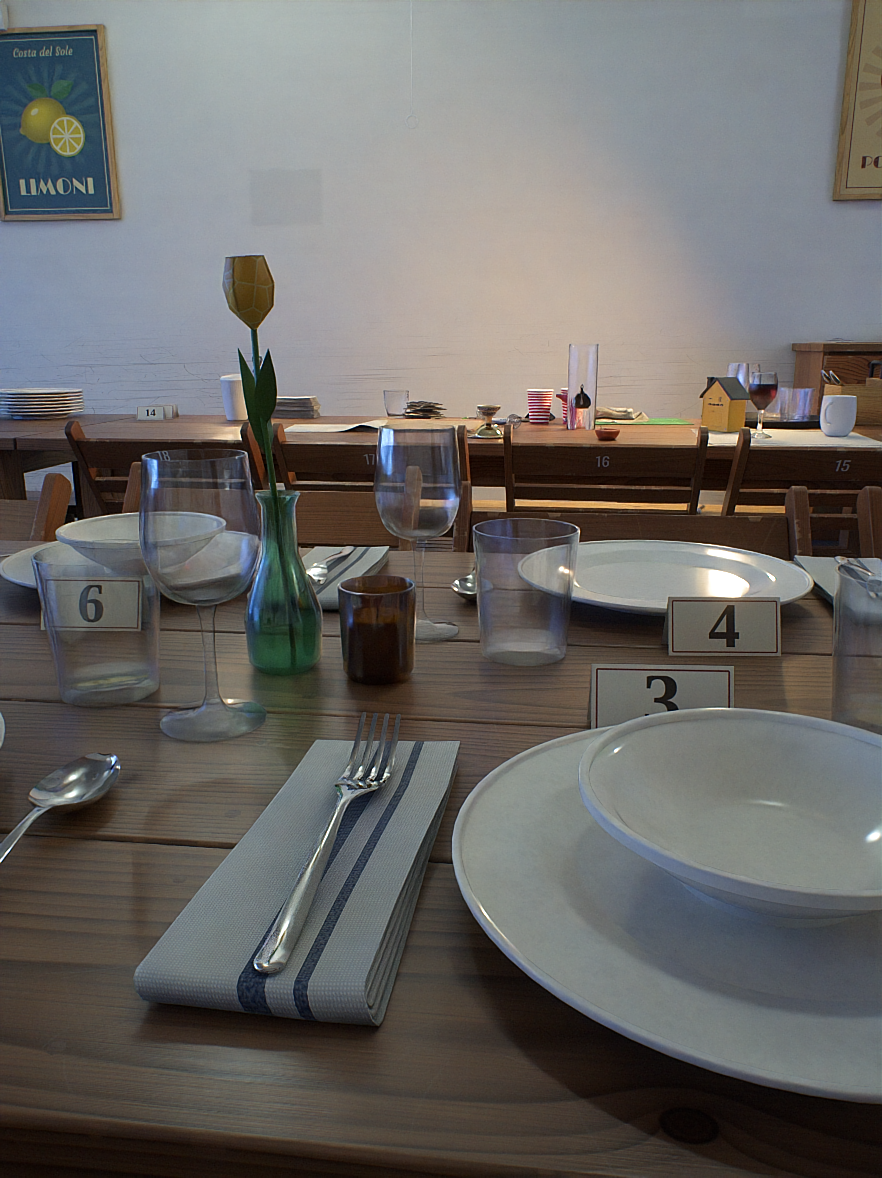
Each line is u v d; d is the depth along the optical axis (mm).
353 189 3802
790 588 815
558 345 3861
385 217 3814
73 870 416
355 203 3815
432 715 590
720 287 3725
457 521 1171
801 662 686
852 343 3295
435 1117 283
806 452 1945
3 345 4158
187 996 323
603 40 3549
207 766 518
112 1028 320
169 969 330
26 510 1291
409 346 3937
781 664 682
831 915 328
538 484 2124
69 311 4080
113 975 347
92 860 424
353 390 4015
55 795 475
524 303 3834
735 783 438
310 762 494
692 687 553
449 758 496
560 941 335
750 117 3555
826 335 3722
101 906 389
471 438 2302
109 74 3804
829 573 901
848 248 3631
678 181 3644
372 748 510
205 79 3763
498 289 3833
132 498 1369
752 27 3477
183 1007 330
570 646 723
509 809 430
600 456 2030
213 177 3858
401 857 403
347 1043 313
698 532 1168
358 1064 304
